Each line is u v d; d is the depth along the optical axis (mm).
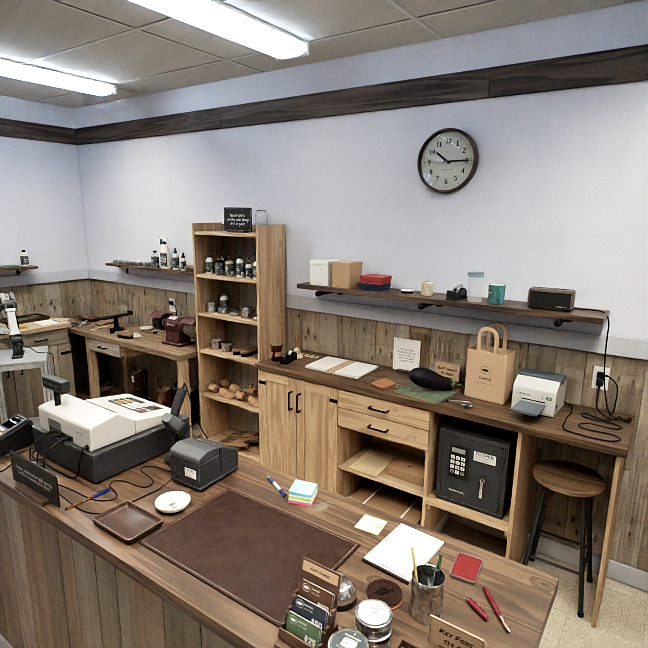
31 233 4459
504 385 2551
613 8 2225
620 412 2488
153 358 4587
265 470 1857
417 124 2818
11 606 1995
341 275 3042
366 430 2837
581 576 2367
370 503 3028
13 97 4200
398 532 1494
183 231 4065
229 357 3579
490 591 1276
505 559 1394
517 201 2589
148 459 1929
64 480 1773
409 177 2898
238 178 3636
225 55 2995
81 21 2477
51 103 4428
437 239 2866
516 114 2521
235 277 3472
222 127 3610
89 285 4967
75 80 3466
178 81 3615
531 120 2487
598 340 2469
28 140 4338
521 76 2459
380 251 3086
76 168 4708
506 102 2538
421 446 2654
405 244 2984
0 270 4146
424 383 2683
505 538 2927
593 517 2646
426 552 1407
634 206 2307
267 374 3200
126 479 1785
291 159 3344
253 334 3770
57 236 4648
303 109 3198
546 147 2470
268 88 3351
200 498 1672
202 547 1422
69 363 4371
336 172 3166
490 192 2657
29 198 4407
